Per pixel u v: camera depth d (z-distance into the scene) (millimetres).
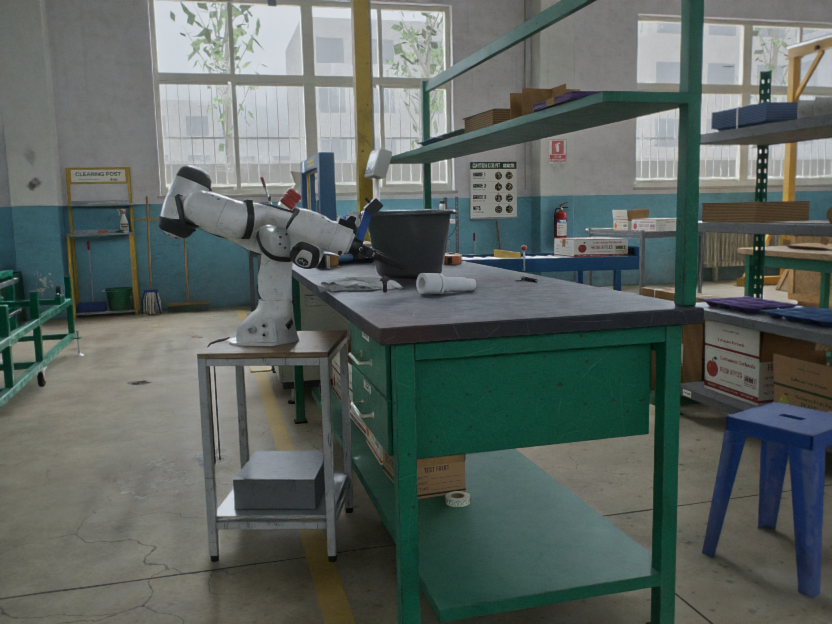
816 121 2956
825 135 3414
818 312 3340
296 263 2210
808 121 2995
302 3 8854
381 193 9245
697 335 4212
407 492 1728
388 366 1732
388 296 2206
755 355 3510
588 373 1863
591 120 2112
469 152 3257
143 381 5069
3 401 3996
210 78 8696
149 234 8494
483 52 3089
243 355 2330
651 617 1988
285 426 3935
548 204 9548
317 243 2159
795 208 3488
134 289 8395
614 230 7298
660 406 1891
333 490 2376
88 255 8474
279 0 8785
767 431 2234
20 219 8034
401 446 1710
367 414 1901
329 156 4255
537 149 9513
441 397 1773
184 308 8548
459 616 1803
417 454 1775
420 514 2343
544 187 9506
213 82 8726
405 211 2626
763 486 2546
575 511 2338
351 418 3431
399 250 2685
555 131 2406
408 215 2644
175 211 2201
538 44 9311
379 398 1821
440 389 1769
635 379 1899
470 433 1803
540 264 4879
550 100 1964
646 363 1902
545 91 2261
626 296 2078
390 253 2701
